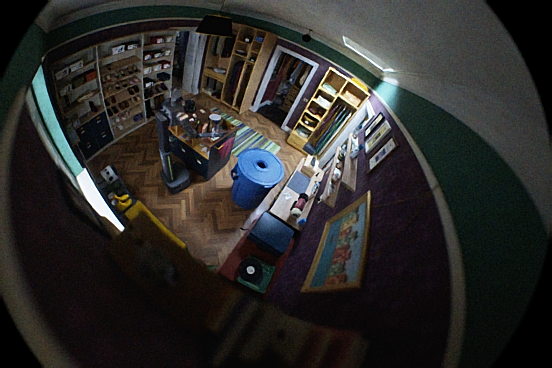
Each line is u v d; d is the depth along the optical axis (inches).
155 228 18.69
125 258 14.71
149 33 64.89
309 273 39.83
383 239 24.79
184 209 94.17
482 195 7.98
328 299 27.21
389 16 11.97
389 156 38.15
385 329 11.97
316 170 103.31
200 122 91.19
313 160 96.81
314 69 124.06
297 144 163.79
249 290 54.90
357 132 74.33
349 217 41.78
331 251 39.17
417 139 27.96
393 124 44.35
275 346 12.96
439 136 20.16
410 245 17.85
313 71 125.83
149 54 73.81
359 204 40.30
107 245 15.50
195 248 84.05
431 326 6.75
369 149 53.75
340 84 122.78
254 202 102.52
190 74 149.51
